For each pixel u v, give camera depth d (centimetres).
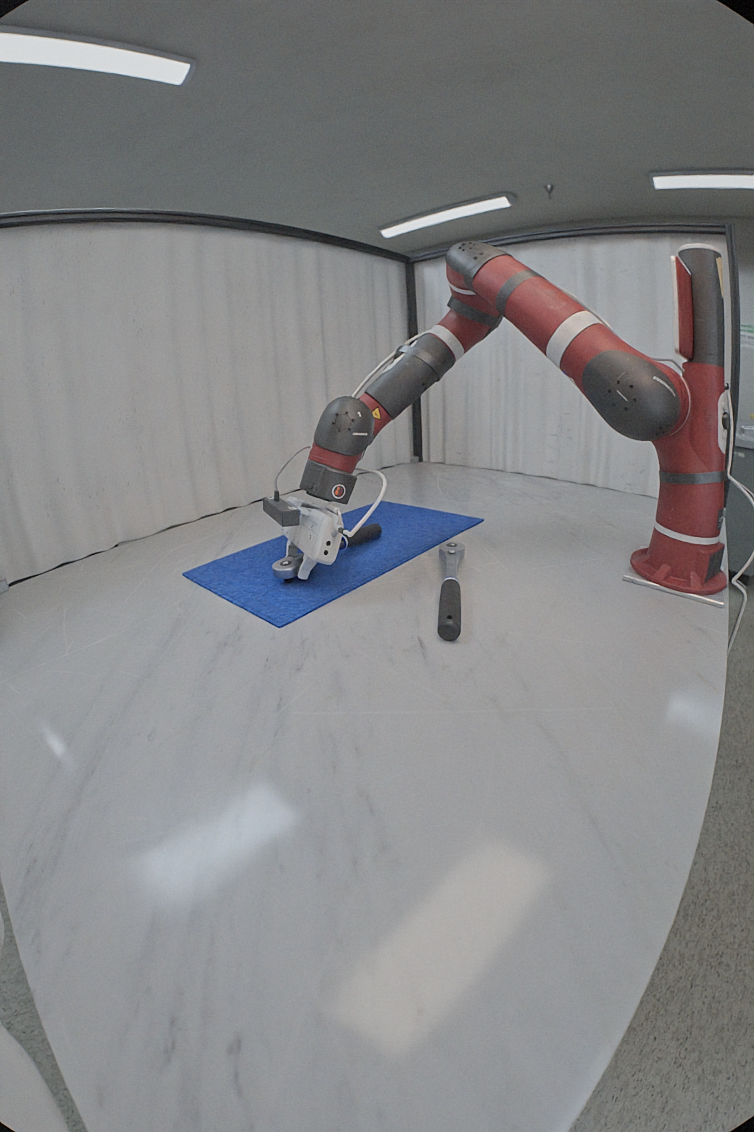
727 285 80.8
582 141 130.7
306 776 36.9
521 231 271.2
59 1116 6.9
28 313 69.6
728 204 144.2
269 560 86.5
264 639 59.6
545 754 37.0
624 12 44.4
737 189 124.5
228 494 130.6
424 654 54.5
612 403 51.1
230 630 62.2
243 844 29.6
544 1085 11.1
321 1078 12.8
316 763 38.4
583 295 114.6
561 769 34.9
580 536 91.6
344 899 25.2
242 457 127.9
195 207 203.0
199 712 45.2
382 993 18.3
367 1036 15.5
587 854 26.2
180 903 23.8
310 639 59.2
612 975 16.6
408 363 78.3
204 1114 9.7
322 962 20.4
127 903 22.9
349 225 276.1
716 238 75.7
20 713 42.3
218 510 127.3
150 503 109.9
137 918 21.9
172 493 115.2
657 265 93.5
